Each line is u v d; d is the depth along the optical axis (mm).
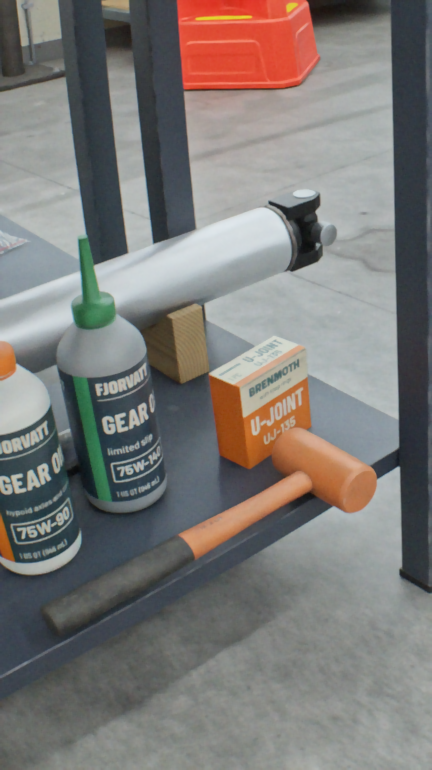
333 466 900
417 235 889
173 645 967
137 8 1105
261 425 975
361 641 981
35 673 719
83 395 839
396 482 1247
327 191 2279
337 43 3950
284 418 1004
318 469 905
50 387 1116
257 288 1793
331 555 1112
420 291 909
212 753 834
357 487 896
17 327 964
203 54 3200
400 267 919
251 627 998
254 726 868
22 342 964
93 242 1321
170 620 1003
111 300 847
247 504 867
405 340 946
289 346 1010
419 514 1018
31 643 731
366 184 2321
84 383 833
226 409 960
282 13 3188
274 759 831
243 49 3186
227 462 985
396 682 927
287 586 1061
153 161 1178
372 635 990
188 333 1117
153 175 1188
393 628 1000
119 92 3255
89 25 1201
